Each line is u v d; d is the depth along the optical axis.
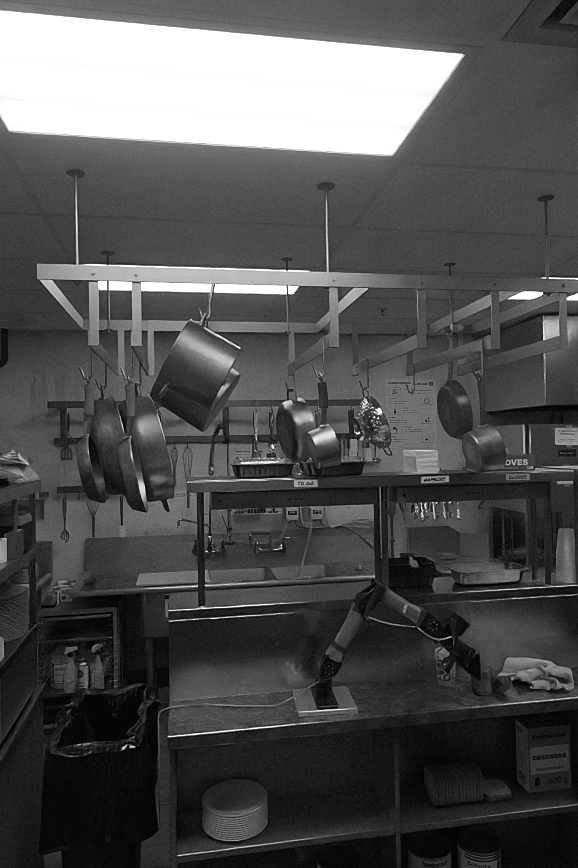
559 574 2.675
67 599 4.302
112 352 4.887
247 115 1.726
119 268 2.057
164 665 4.907
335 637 2.431
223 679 2.355
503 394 5.021
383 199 2.334
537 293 3.890
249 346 5.071
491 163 2.050
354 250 2.943
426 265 3.218
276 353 5.108
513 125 1.806
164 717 4.304
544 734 2.405
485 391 5.319
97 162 1.988
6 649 2.164
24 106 1.662
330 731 2.126
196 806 2.321
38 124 1.754
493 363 2.822
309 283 2.165
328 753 2.410
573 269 3.351
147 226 2.574
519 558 5.141
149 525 4.908
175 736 2.039
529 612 2.572
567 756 2.419
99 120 1.738
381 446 2.802
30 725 2.332
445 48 1.444
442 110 1.714
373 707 2.227
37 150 1.902
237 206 2.375
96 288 2.049
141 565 4.824
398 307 4.204
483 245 2.906
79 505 4.822
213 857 2.082
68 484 4.811
